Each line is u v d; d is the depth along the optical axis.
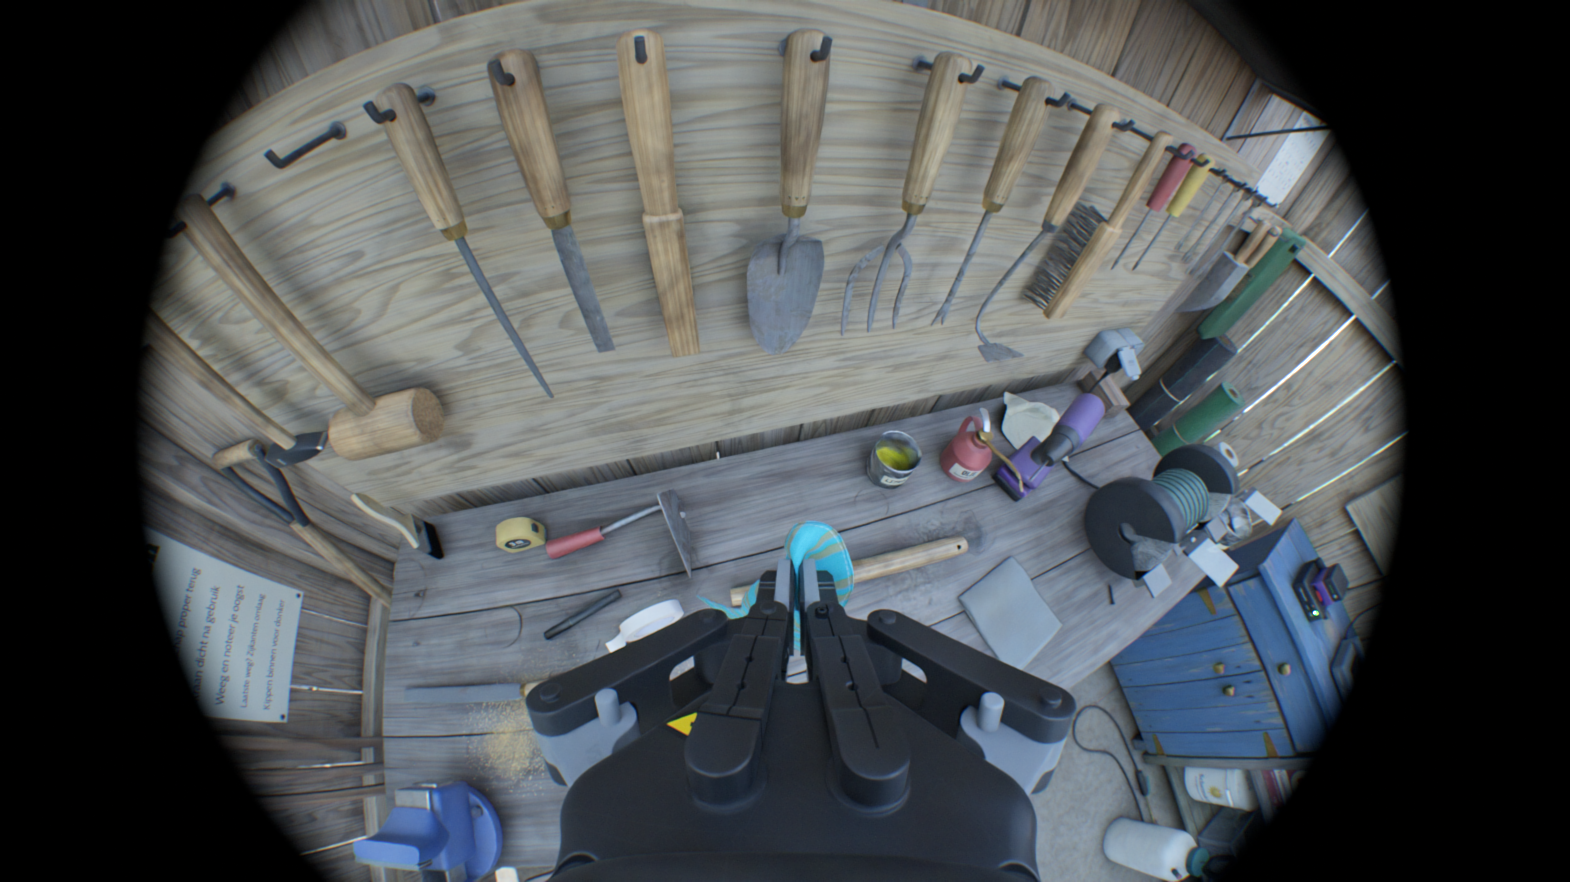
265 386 0.267
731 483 0.684
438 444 0.447
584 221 0.292
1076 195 0.319
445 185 0.191
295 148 0.145
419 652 0.463
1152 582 0.462
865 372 0.593
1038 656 0.517
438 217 0.200
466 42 0.155
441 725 0.407
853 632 0.104
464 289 0.299
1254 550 0.750
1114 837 0.764
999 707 0.064
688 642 0.093
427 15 0.154
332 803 0.383
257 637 0.389
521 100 0.165
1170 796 0.838
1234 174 0.377
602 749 0.063
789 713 0.069
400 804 0.256
